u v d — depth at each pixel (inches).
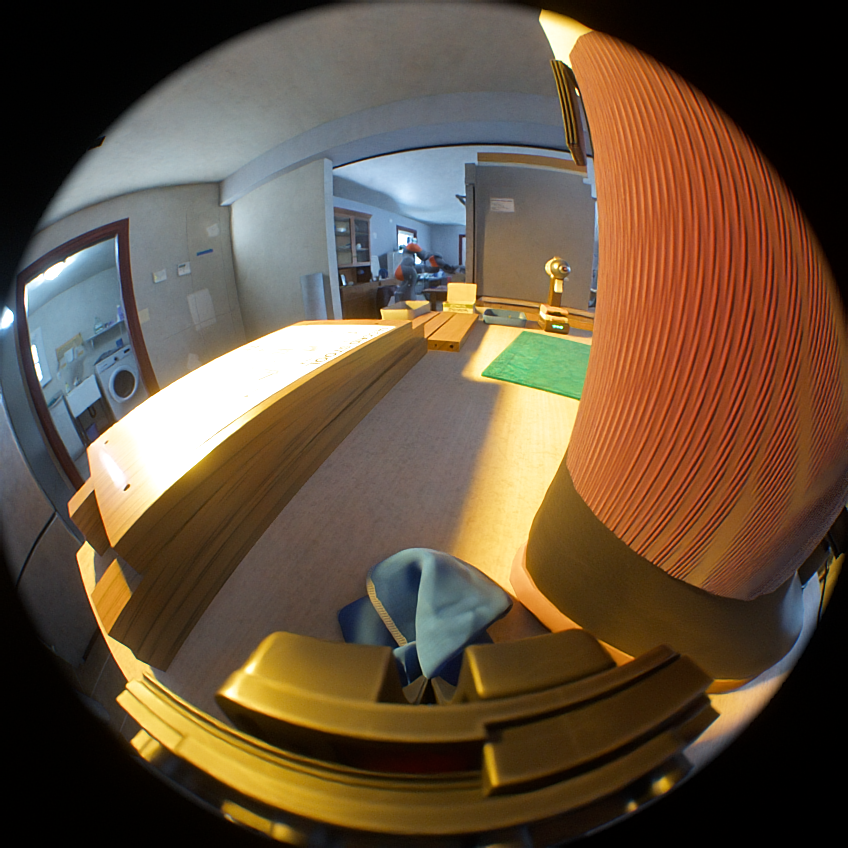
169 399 8.01
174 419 6.57
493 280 46.07
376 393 13.52
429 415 12.78
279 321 88.73
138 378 91.87
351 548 7.02
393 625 4.68
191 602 4.30
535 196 33.84
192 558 4.58
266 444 7.04
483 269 45.43
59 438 24.60
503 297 47.41
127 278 38.23
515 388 15.12
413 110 33.69
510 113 29.18
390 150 51.28
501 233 40.28
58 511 12.59
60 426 45.24
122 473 4.29
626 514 2.27
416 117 35.14
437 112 33.22
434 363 18.45
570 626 4.02
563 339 24.56
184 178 35.66
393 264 185.84
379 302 160.39
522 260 42.04
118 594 2.41
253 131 30.05
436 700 2.33
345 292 135.80
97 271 50.24
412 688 2.57
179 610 3.86
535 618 4.87
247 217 65.92
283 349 11.65
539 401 13.83
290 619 5.10
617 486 2.34
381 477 9.42
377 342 12.00
